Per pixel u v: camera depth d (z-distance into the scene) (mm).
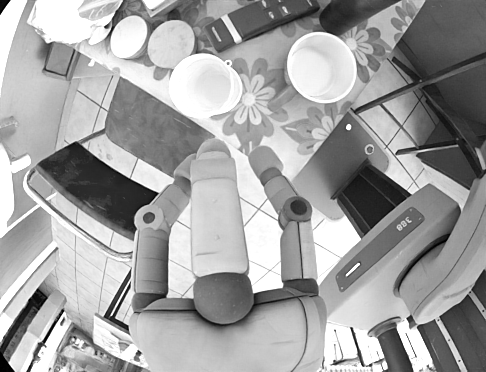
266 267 1455
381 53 251
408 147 1049
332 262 1437
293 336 56
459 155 735
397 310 301
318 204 935
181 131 605
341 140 807
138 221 117
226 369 51
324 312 90
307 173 873
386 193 640
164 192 134
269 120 308
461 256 154
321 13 224
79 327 2713
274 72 277
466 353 142
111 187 432
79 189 367
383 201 633
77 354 2359
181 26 229
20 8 208
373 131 1024
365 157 833
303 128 312
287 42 257
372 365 1325
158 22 240
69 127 1025
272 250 1382
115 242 1419
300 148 326
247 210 1249
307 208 135
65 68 536
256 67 275
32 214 1038
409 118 973
